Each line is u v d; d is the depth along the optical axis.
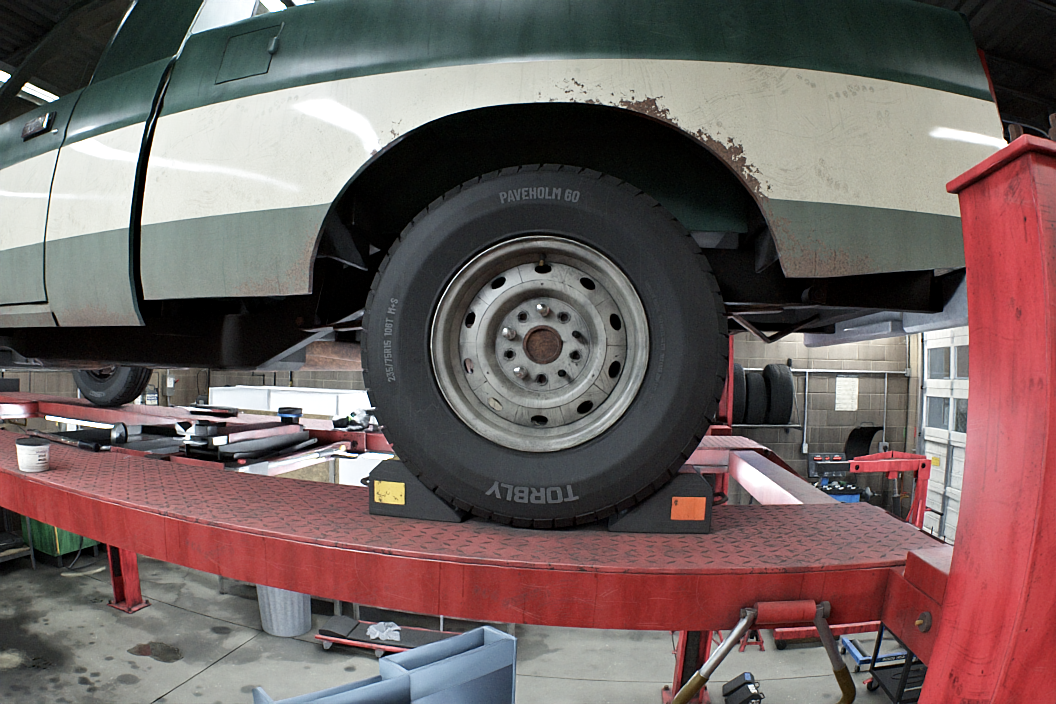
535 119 1.336
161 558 1.079
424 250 1.179
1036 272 0.454
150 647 3.410
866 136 0.987
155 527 1.083
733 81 1.035
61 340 1.858
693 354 1.089
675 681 3.300
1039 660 0.414
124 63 1.383
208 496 1.252
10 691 2.253
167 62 1.305
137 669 3.056
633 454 1.102
